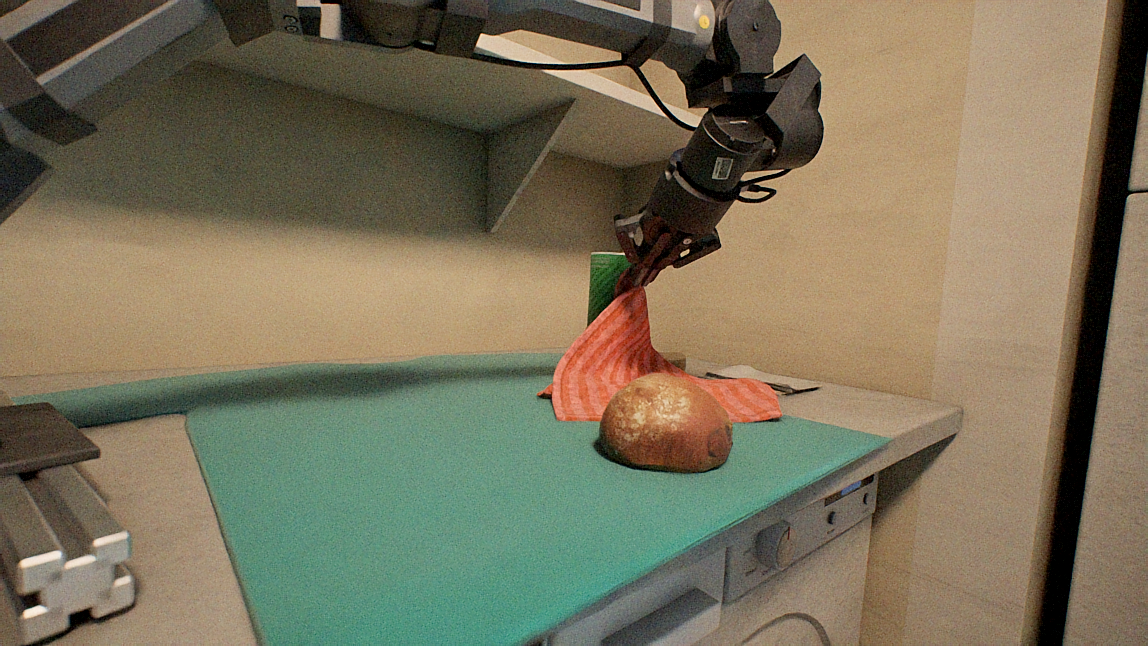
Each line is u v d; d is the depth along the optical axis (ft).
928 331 2.248
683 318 3.331
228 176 2.239
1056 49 1.906
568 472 1.146
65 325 1.962
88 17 0.791
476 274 3.056
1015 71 2.000
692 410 1.179
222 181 2.228
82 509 0.669
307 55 2.019
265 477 1.047
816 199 2.628
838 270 2.548
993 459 2.078
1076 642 2.058
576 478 1.113
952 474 2.189
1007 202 2.027
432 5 1.013
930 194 2.232
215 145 2.199
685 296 3.315
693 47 1.294
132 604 0.646
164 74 0.925
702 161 1.433
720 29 1.292
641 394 1.219
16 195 0.904
